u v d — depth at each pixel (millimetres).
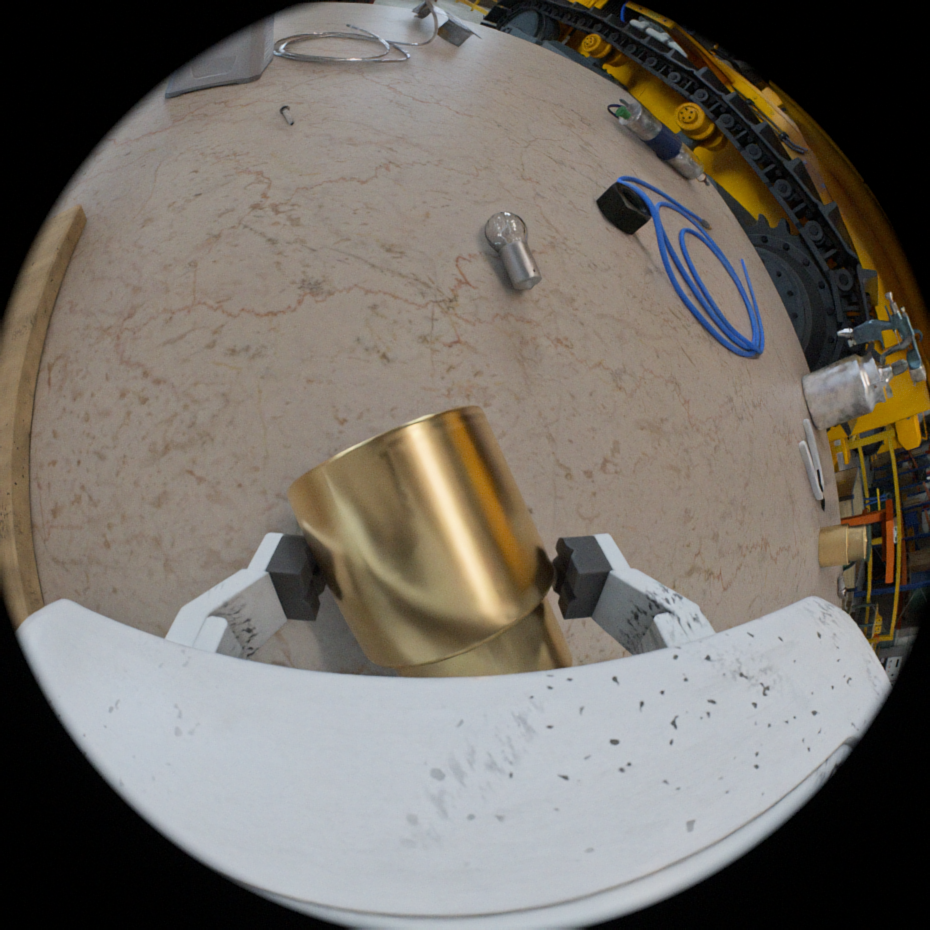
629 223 234
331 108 162
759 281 433
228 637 58
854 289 601
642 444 191
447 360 152
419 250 160
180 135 113
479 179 191
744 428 258
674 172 402
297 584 78
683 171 395
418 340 149
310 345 130
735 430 248
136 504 92
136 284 101
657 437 198
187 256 113
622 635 82
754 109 758
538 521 154
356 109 170
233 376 116
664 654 51
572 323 189
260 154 135
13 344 54
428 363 149
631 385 198
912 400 621
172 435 103
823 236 627
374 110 175
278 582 78
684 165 379
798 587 278
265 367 122
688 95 791
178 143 113
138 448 96
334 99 165
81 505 80
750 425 266
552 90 319
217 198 122
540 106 276
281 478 117
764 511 252
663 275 254
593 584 85
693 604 70
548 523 155
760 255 832
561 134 265
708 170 1240
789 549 273
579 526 162
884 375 268
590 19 870
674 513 192
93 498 83
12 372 55
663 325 231
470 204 182
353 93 173
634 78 1276
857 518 1137
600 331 197
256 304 124
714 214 425
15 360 56
